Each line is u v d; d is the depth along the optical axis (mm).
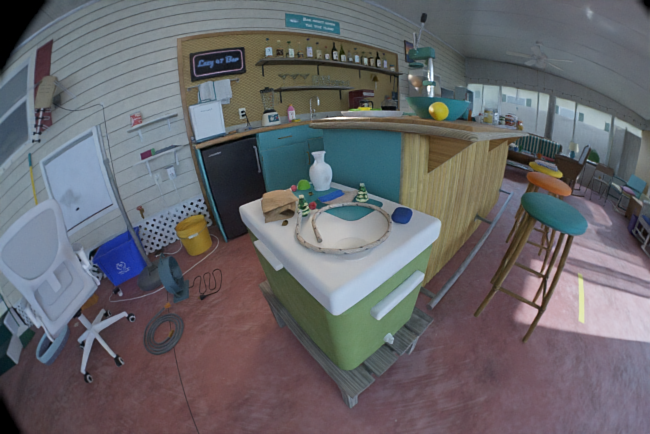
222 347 901
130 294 1164
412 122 504
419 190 734
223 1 1036
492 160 1402
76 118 643
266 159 1719
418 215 540
